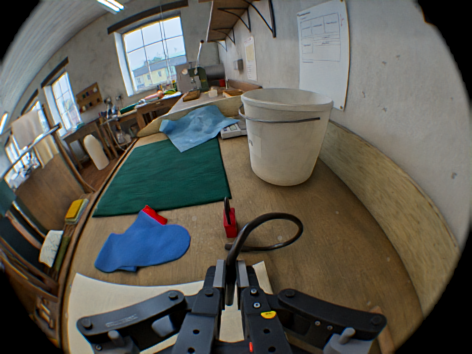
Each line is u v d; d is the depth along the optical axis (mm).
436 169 61
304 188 311
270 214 129
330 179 318
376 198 196
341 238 195
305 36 291
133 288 127
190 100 1114
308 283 153
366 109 206
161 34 1840
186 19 1593
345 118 278
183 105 975
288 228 240
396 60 89
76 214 933
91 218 287
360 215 218
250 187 339
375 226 185
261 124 257
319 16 200
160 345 57
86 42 1212
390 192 159
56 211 841
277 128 240
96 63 1578
